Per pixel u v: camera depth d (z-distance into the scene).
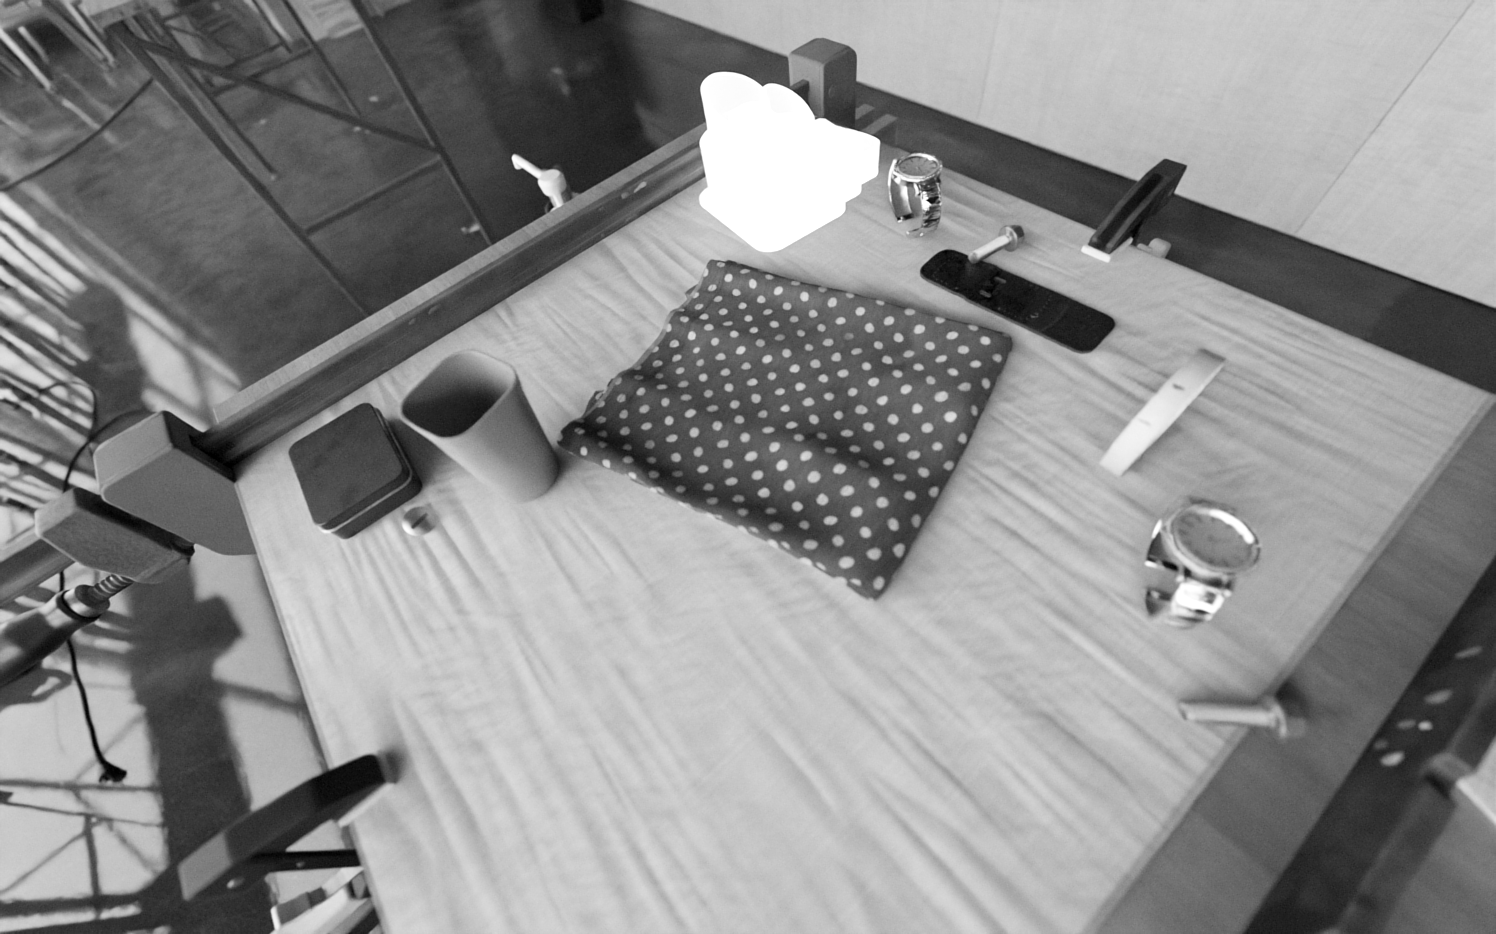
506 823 0.311
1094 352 0.421
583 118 3.017
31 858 1.392
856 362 0.437
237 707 1.524
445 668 0.364
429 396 0.370
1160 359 0.409
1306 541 0.329
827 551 0.348
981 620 0.332
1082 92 2.073
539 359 0.504
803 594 0.355
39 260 3.060
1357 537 0.326
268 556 0.432
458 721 0.345
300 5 4.140
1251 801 0.271
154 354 2.443
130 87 4.358
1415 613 0.303
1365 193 1.668
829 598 0.352
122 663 1.648
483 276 0.530
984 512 0.367
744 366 0.453
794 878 0.280
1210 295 0.434
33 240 3.199
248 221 2.951
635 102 3.027
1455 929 0.239
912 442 0.395
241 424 0.474
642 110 2.969
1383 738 0.269
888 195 0.556
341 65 3.952
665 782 0.311
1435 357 1.557
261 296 2.561
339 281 2.121
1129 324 0.430
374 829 0.319
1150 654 0.309
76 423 2.269
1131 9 1.824
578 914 0.285
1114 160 2.128
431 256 2.533
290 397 0.486
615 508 0.410
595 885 0.290
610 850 0.297
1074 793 0.282
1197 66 1.784
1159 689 0.300
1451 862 0.250
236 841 0.289
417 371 0.520
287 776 1.407
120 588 0.489
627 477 0.420
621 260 0.563
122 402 2.298
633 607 0.367
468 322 0.547
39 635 0.464
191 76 2.741
